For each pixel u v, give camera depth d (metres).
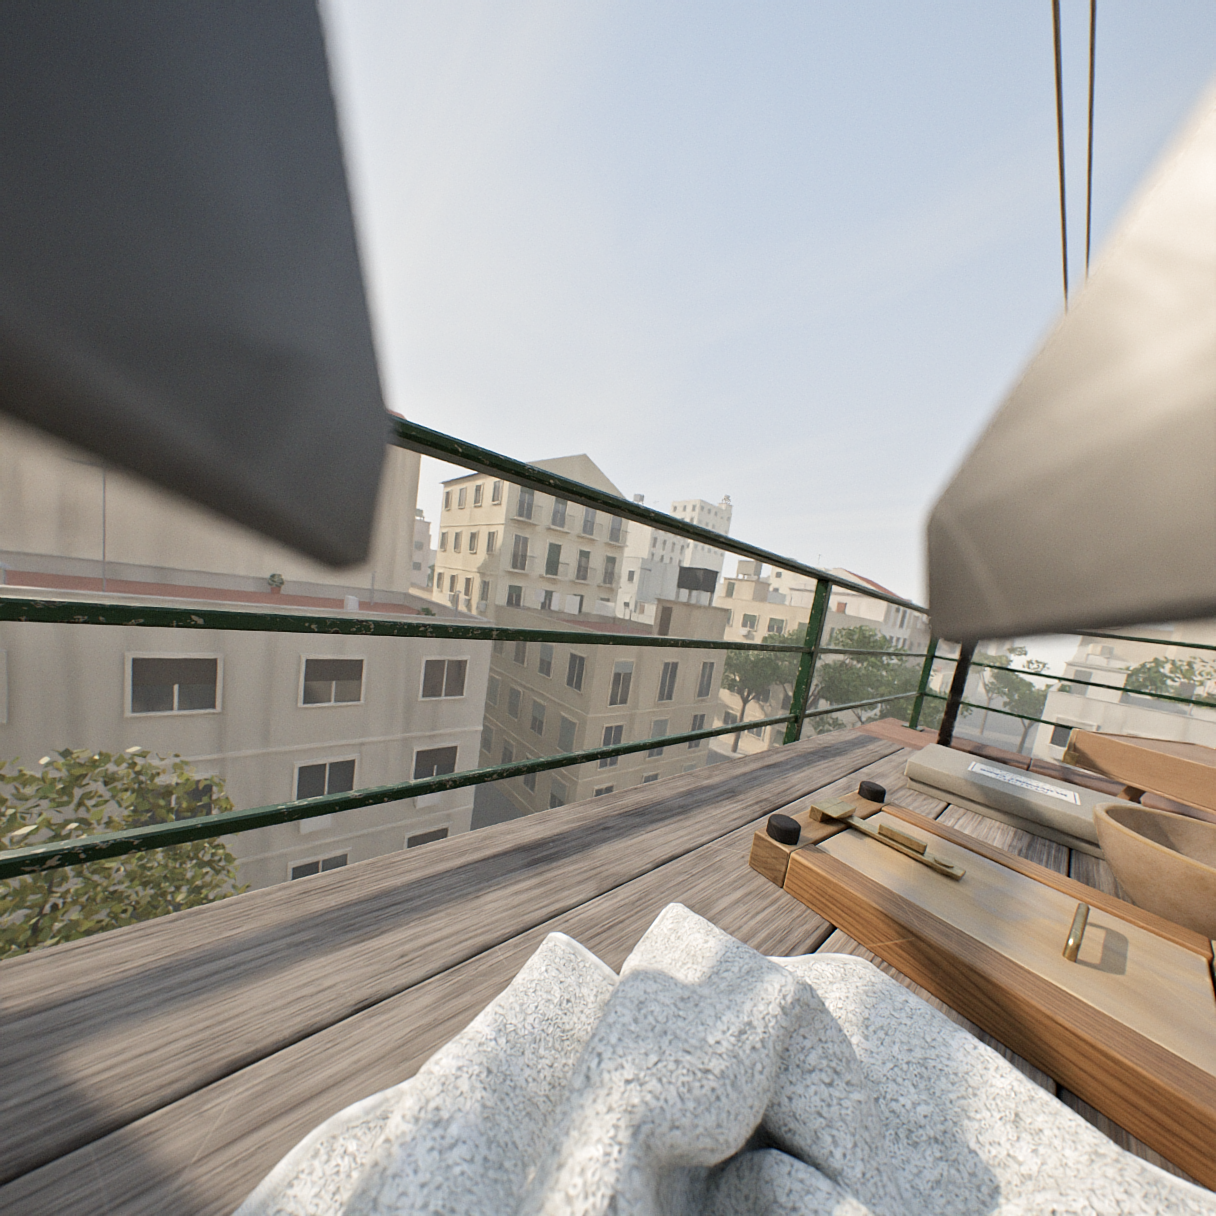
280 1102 0.149
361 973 0.199
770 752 0.613
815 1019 0.151
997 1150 0.144
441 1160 0.099
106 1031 0.162
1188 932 0.280
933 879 0.300
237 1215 0.112
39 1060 0.150
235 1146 0.136
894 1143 0.154
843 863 0.299
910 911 0.258
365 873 0.262
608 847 0.326
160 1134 0.137
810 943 0.260
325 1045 0.168
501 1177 0.106
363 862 0.271
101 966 0.184
